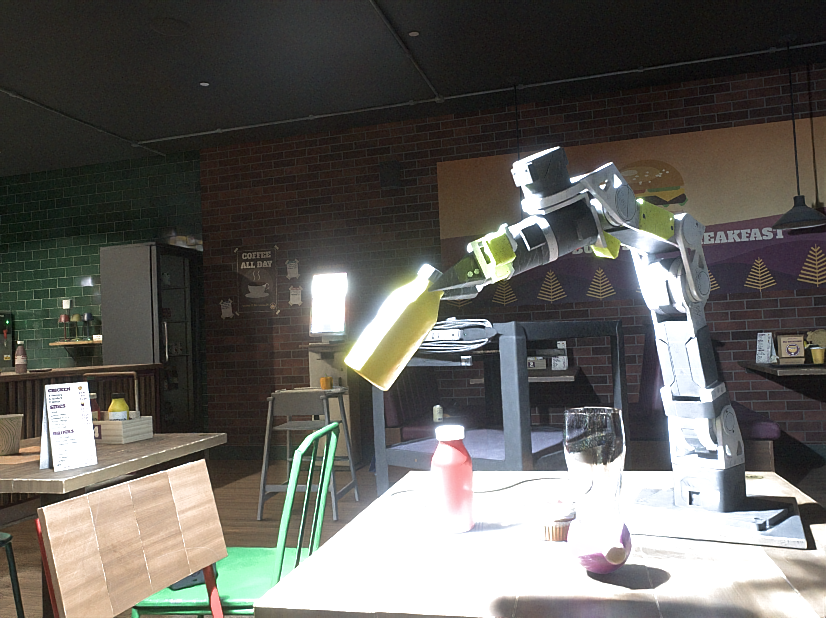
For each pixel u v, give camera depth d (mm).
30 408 4273
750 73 4947
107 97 4847
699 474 920
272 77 4625
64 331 6427
